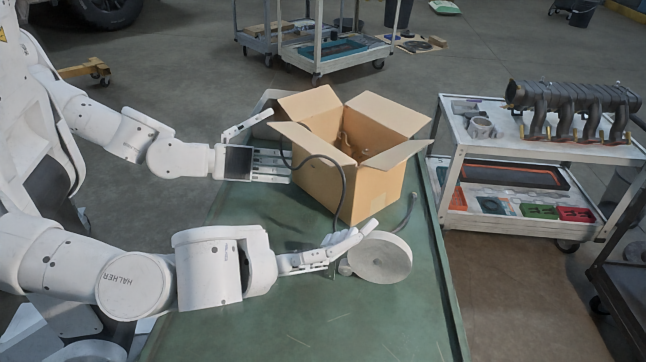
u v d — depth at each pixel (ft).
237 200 2.864
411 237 2.650
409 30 16.073
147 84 10.969
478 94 11.681
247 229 1.662
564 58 14.964
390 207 2.895
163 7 17.833
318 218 2.754
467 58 14.333
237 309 2.124
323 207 2.853
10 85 1.798
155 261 1.472
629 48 16.568
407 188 3.097
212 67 12.262
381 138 2.865
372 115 2.886
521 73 13.356
